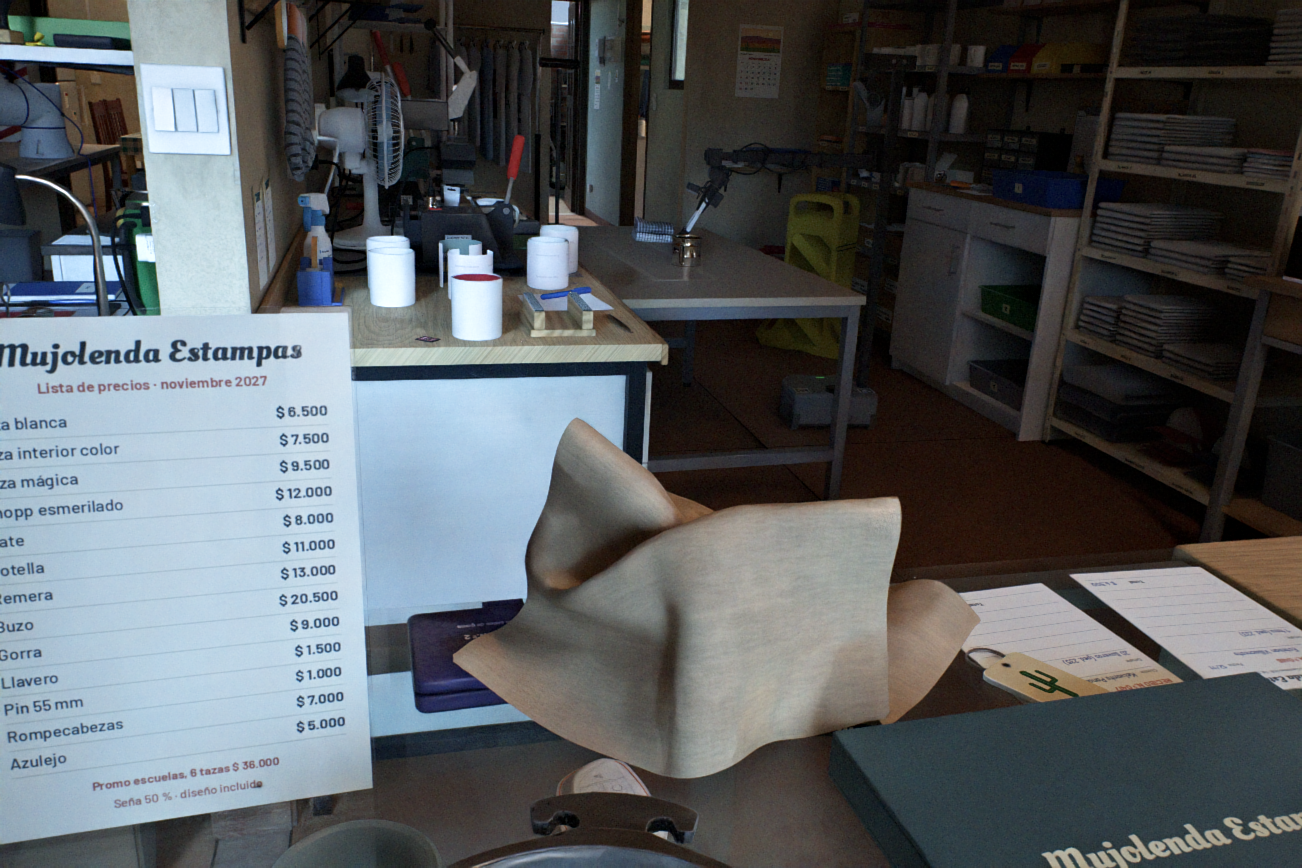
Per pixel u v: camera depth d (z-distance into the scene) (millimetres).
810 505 489
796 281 3191
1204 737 486
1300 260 2661
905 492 3444
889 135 3757
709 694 468
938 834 413
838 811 1889
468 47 6121
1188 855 408
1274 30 2940
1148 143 3446
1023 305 4022
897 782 443
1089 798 439
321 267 1980
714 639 470
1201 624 644
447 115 2672
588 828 352
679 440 3843
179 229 1432
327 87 3963
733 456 3061
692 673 470
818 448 3161
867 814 447
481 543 1756
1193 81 3671
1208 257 3203
